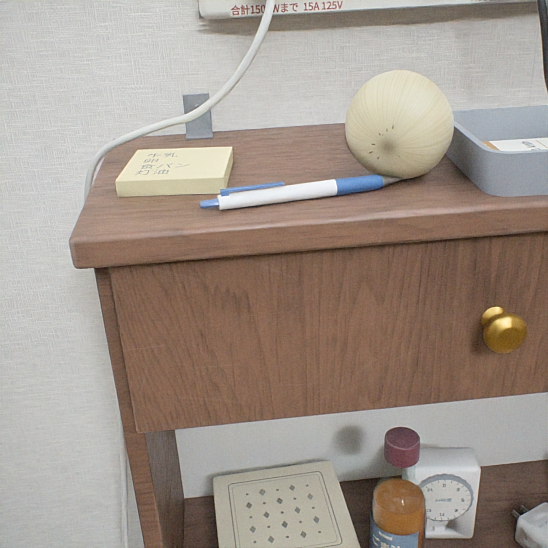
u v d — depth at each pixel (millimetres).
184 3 578
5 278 671
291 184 482
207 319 459
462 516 716
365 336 479
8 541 822
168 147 581
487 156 435
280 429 774
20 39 577
